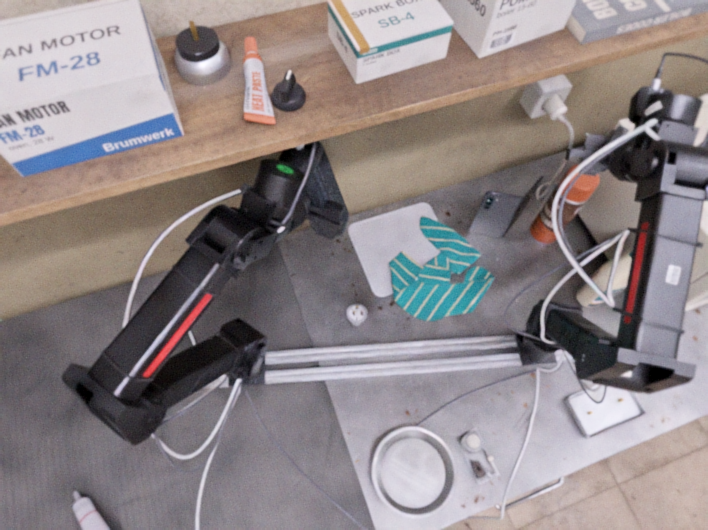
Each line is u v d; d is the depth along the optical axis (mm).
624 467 1741
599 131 1238
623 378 611
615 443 931
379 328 1021
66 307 1026
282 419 937
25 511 860
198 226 602
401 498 870
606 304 1056
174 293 581
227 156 541
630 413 952
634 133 623
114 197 837
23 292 976
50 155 507
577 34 627
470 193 1175
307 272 1074
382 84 589
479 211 1045
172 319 571
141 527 852
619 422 944
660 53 1037
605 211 1050
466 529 1645
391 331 1019
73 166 527
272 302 1041
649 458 1756
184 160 534
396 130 949
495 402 960
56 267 944
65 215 833
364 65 568
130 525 854
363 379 974
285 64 600
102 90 464
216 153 539
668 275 561
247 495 878
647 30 642
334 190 848
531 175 1202
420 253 1098
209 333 1008
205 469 890
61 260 932
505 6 556
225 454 908
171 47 609
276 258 1087
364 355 979
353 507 874
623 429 943
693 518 1675
